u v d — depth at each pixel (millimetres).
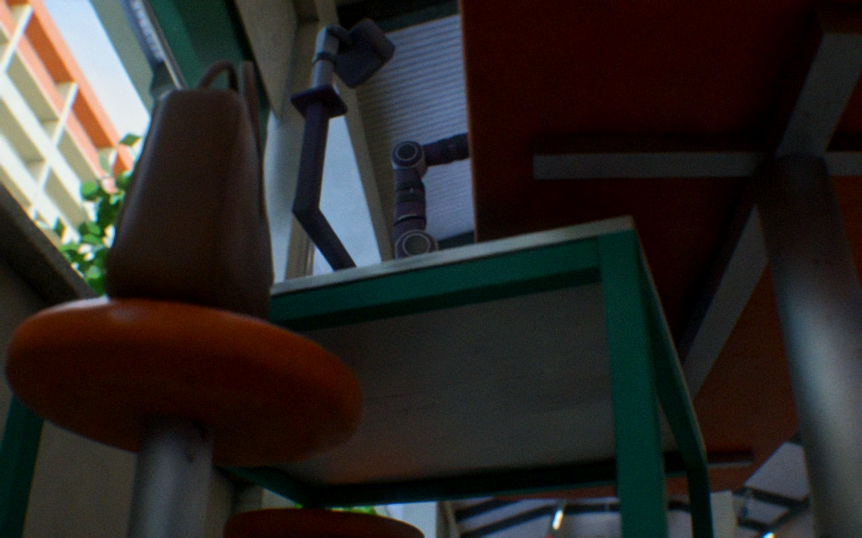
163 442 615
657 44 693
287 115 3328
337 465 1454
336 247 1073
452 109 5100
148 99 4198
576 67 723
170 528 583
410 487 1537
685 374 1230
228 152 624
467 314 920
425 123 5136
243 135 647
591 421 1226
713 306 1033
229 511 2481
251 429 651
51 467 1450
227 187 607
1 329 1310
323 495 1598
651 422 664
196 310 548
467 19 676
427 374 1073
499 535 16549
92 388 586
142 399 601
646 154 790
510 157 840
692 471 1347
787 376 1343
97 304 544
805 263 699
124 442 701
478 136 812
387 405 1177
